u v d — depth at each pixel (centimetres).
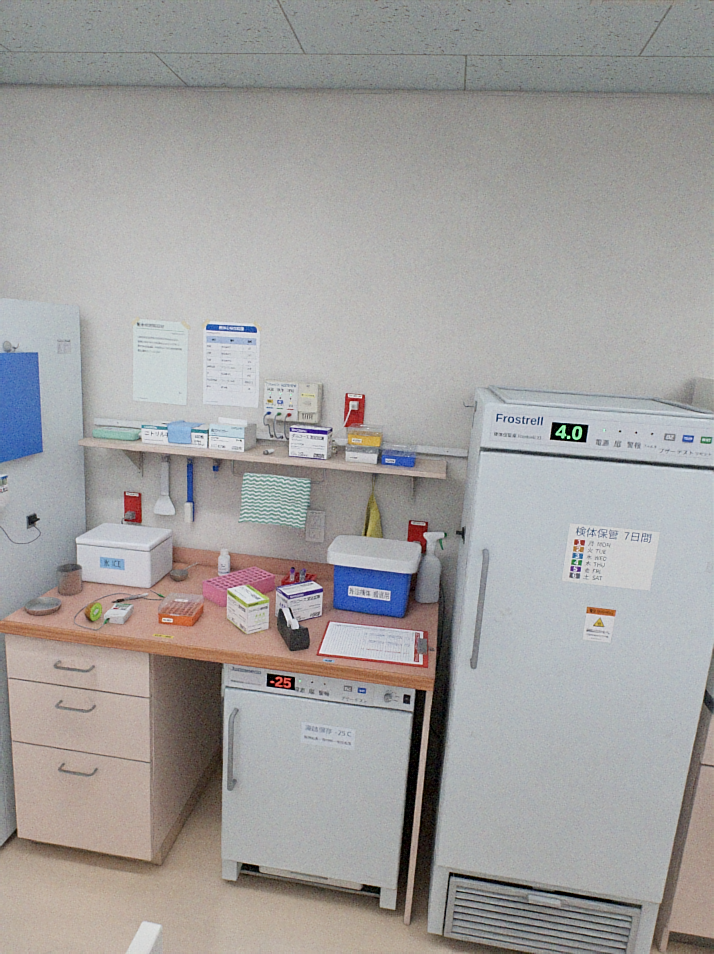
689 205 197.1
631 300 205.1
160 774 202.8
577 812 170.6
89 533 224.2
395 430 225.1
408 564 202.0
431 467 210.1
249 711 186.5
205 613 203.6
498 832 175.4
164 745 203.9
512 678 165.3
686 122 192.6
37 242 229.9
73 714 194.9
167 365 232.3
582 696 163.6
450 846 178.5
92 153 220.4
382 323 218.1
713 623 154.8
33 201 226.9
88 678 191.4
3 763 205.8
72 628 188.0
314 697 182.4
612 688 162.0
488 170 203.3
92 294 230.9
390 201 209.5
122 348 233.5
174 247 223.0
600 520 153.6
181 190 218.6
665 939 190.6
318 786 188.4
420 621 208.0
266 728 186.9
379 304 216.9
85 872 206.6
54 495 219.6
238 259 220.6
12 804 212.5
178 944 184.6
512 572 159.4
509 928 189.6
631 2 142.3
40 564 215.4
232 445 216.1
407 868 216.5
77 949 181.2
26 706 196.8
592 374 211.6
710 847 180.4
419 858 221.0
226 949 184.0
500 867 177.6
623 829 169.7
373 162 207.8
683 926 186.8
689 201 196.8
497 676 165.8
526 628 162.0
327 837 191.7
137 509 244.8
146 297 228.2
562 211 202.6
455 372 217.9
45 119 220.3
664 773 164.7
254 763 190.0
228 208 217.6
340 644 188.0
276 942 187.1
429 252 211.0
